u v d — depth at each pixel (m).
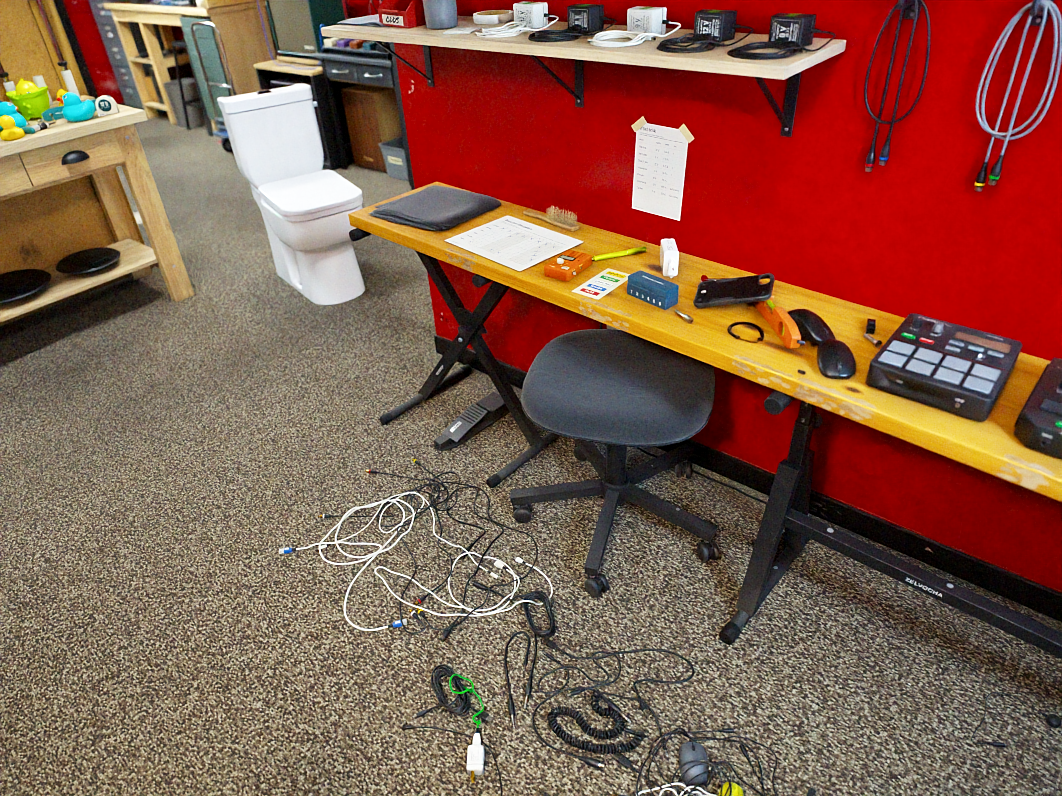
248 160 3.031
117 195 3.203
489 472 2.124
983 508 1.598
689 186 1.689
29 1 2.770
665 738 1.432
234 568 1.865
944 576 1.721
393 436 2.291
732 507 1.951
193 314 3.067
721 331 1.364
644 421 1.528
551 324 2.226
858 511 1.814
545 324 2.244
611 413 1.551
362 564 1.854
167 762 1.443
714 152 1.607
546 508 1.987
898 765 1.361
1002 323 1.390
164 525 2.011
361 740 1.462
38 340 2.953
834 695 1.486
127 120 2.730
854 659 1.552
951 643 1.570
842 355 1.218
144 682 1.599
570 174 1.899
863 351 1.281
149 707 1.547
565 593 1.743
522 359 2.401
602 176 1.836
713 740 1.423
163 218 3.002
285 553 1.900
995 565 1.645
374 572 1.830
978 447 1.053
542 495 1.890
